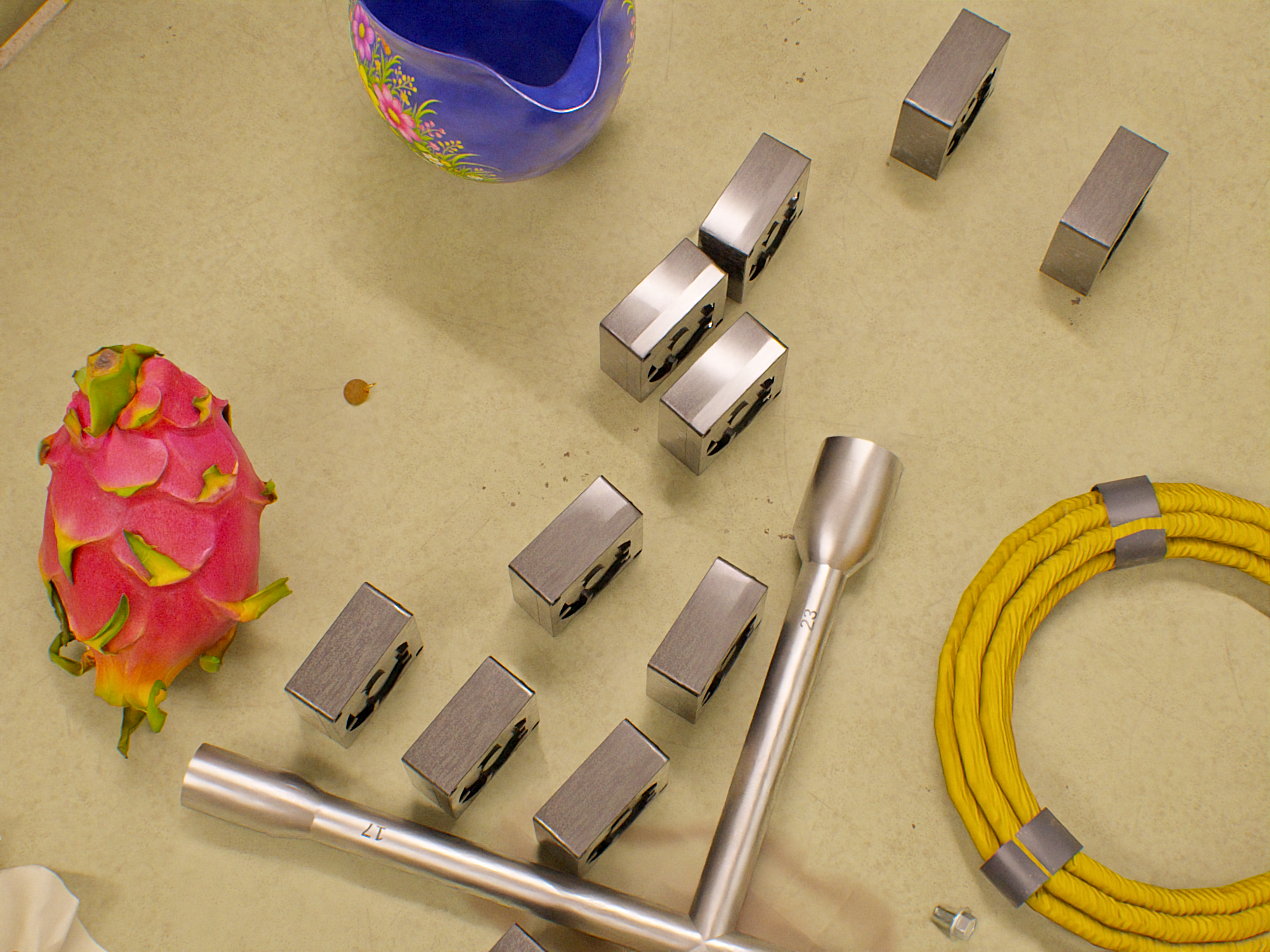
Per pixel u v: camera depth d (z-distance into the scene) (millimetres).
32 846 812
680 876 812
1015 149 899
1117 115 904
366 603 793
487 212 888
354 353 870
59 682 830
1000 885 797
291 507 851
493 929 806
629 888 811
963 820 805
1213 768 826
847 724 829
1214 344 875
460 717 782
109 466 764
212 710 828
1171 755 828
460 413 863
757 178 843
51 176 890
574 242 884
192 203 887
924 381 869
